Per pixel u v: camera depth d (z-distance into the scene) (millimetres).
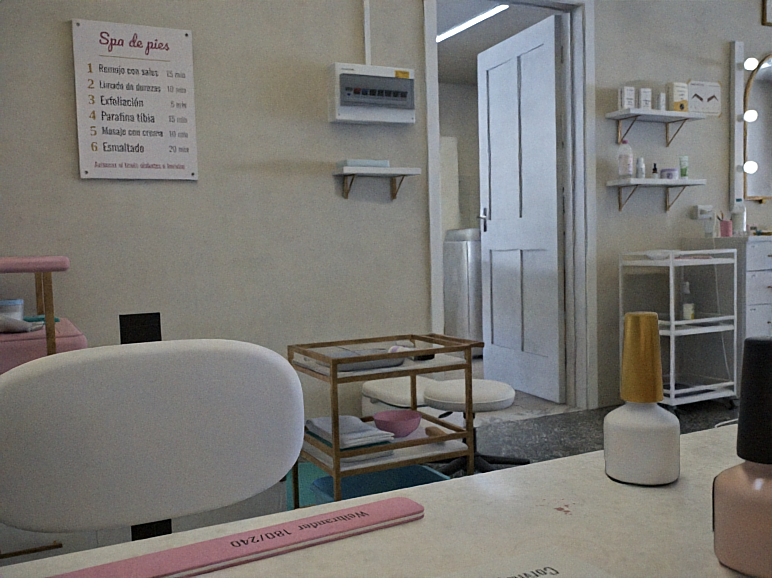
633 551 265
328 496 1951
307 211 3102
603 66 3778
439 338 2212
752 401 244
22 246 2630
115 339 2785
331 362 1803
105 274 2759
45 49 2634
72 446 773
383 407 3003
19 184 2617
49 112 2649
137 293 2813
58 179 2672
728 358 3859
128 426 796
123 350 803
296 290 3097
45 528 772
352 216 3195
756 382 243
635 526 288
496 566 247
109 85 2717
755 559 239
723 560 249
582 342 3834
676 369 4114
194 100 2857
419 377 3254
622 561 258
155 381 809
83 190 2711
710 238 3917
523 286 4258
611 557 261
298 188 3080
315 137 3102
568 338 3928
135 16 2763
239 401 852
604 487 335
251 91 2972
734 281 3691
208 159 2908
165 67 2803
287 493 2637
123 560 261
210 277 2934
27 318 2281
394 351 2070
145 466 806
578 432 3386
